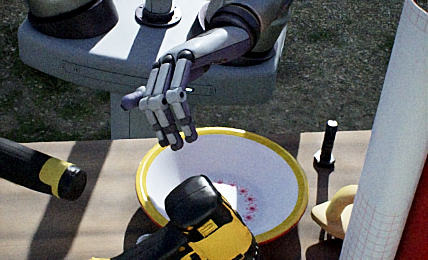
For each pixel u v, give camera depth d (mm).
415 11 566
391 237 691
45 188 880
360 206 696
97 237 975
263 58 1406
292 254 975
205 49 913
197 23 1411
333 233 965
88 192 1035
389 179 649
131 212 1012
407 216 747
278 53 1455
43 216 996
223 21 974
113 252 958
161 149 1040
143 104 911
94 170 1068
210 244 796
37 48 1439
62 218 996
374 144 655
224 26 979
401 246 821
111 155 1094
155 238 804
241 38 953
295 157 1117
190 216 768
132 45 1427
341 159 1121
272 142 1064
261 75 1397
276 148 1056
